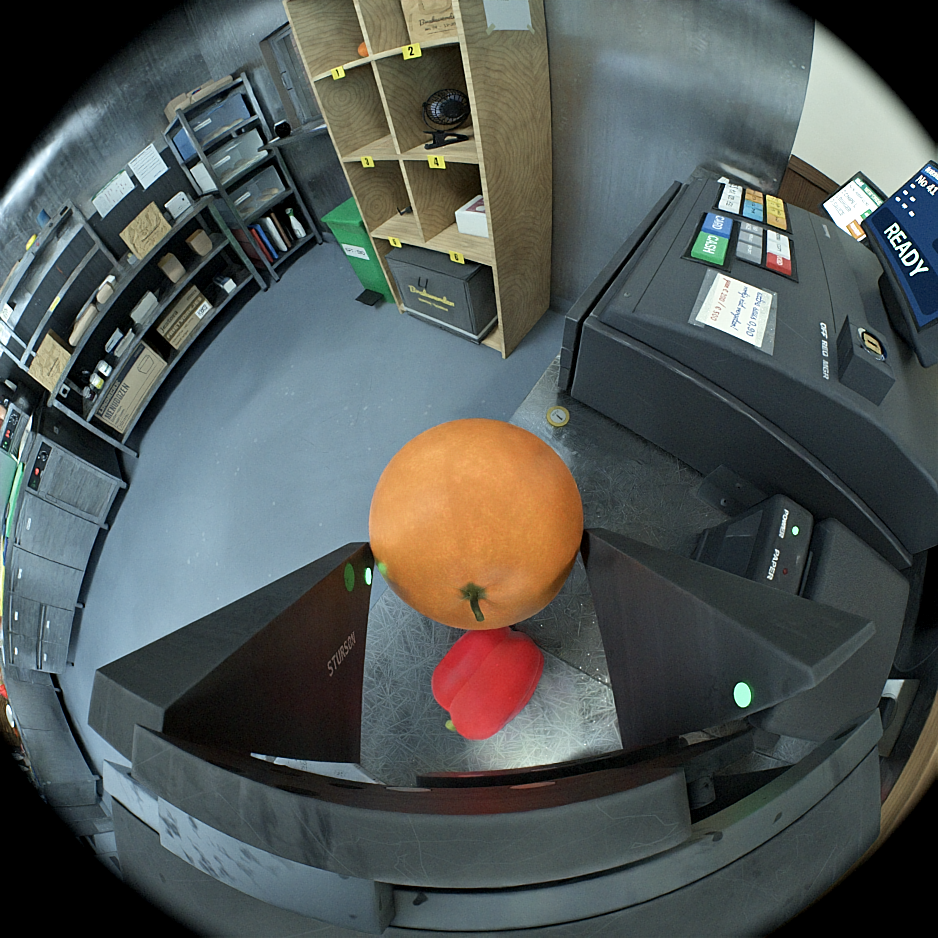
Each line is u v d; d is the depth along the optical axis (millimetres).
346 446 1431
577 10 295
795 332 169
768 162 446
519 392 1434
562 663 263
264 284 1961
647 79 443
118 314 1347
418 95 631
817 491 199
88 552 1237
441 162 739
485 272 1196
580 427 342
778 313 181
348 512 1320
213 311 1739
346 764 228
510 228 968
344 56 507
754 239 219
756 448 225
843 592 126
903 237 82
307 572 79
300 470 1416
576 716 242
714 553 233
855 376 127
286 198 1851
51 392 820
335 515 1321
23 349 622
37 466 750
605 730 233
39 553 791
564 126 742
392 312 1705
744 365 185
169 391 1808
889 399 120
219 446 1536
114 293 987
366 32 338
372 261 1437
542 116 698
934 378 110
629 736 68
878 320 145
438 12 306
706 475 301
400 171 1102
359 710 80
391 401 1488
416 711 257
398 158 784
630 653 75
